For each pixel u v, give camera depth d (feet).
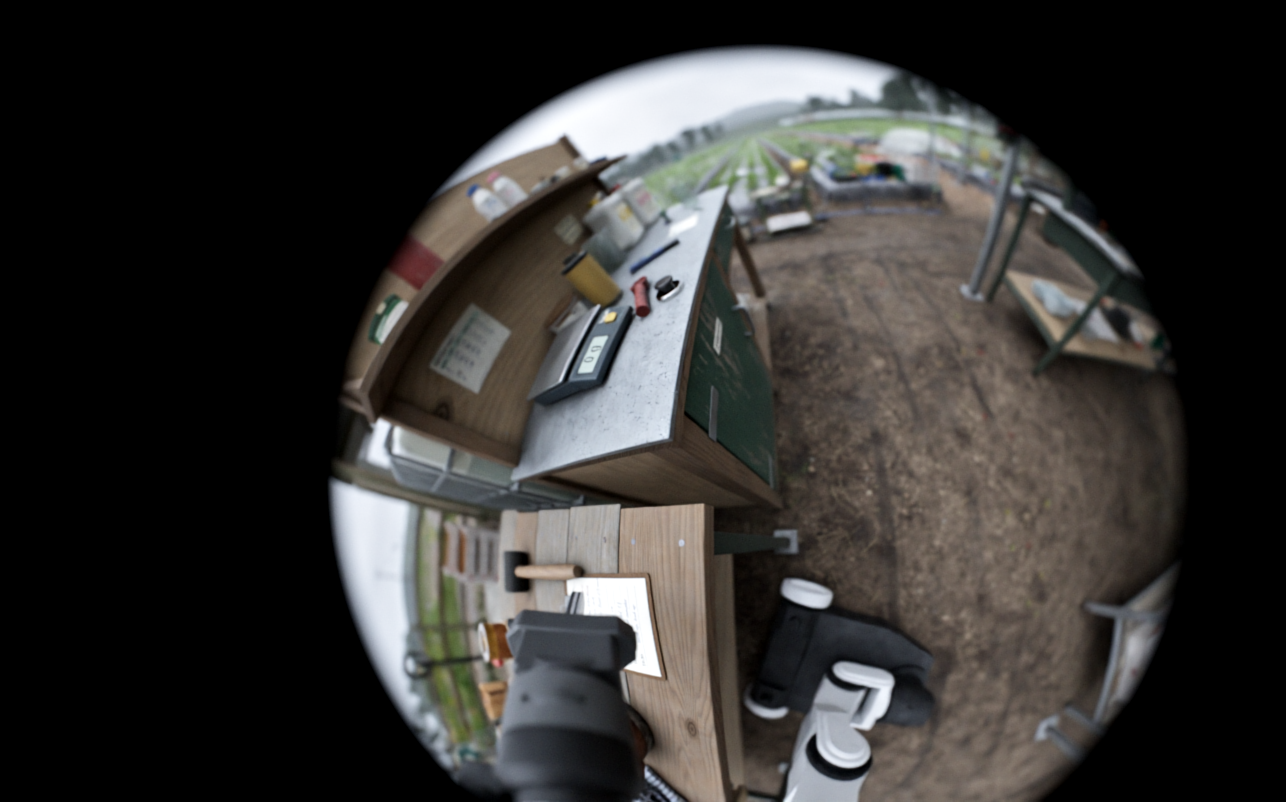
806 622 2.469
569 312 1.502
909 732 2.087
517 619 0.407
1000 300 3.188
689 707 0.801
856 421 3.595
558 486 1.845
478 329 0.979
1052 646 1.640
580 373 1.160
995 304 3.217
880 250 4.445
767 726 2.720
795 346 4.275
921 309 3.718
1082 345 1.692
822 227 5.344
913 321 3.711
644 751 0.672
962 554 2.658
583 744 0.188
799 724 2.617
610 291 1.457
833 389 3.836
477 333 0.980
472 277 0.756
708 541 1.021
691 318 1.200
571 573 1.061
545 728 0.175
